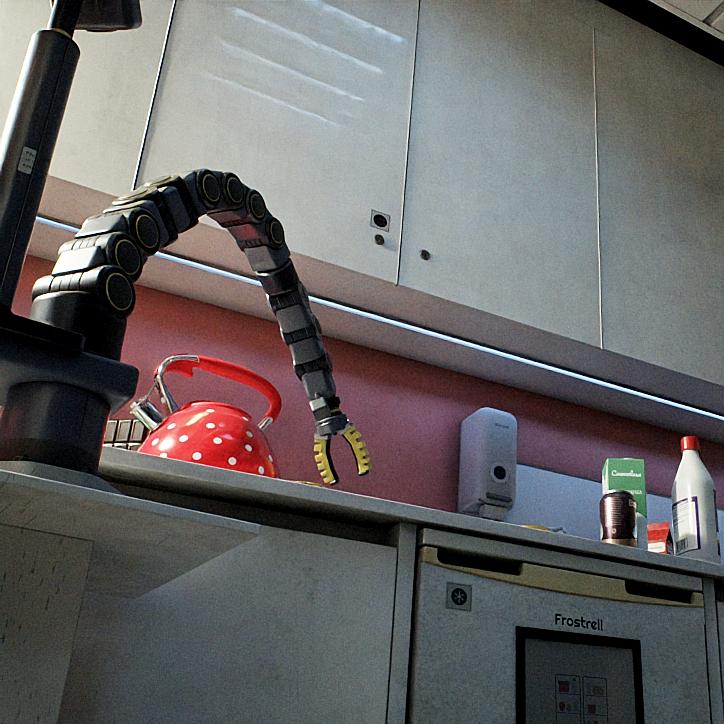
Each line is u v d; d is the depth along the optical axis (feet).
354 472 7.051
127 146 5.811
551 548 5.328
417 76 7.325
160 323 6.655
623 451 8.550
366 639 4.573
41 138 3.597
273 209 6.210
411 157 7.003
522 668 4.914
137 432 5.269
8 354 3.287
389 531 4.976
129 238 3.835
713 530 6.045
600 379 7.985
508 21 8.127
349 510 4.738
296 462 6.833
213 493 4.509
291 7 6.894
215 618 4.234
